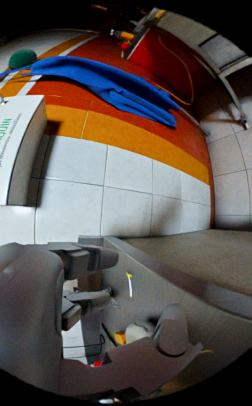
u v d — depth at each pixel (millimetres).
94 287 312
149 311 111
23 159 205
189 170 557
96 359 254
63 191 314
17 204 209
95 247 100
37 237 278
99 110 369
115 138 388
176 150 523
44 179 294
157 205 440
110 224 363
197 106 731
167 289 98
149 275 132
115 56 451
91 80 327
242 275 72
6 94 207
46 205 294
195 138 651
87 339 270
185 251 226
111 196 369
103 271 312
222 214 619
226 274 93
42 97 180
